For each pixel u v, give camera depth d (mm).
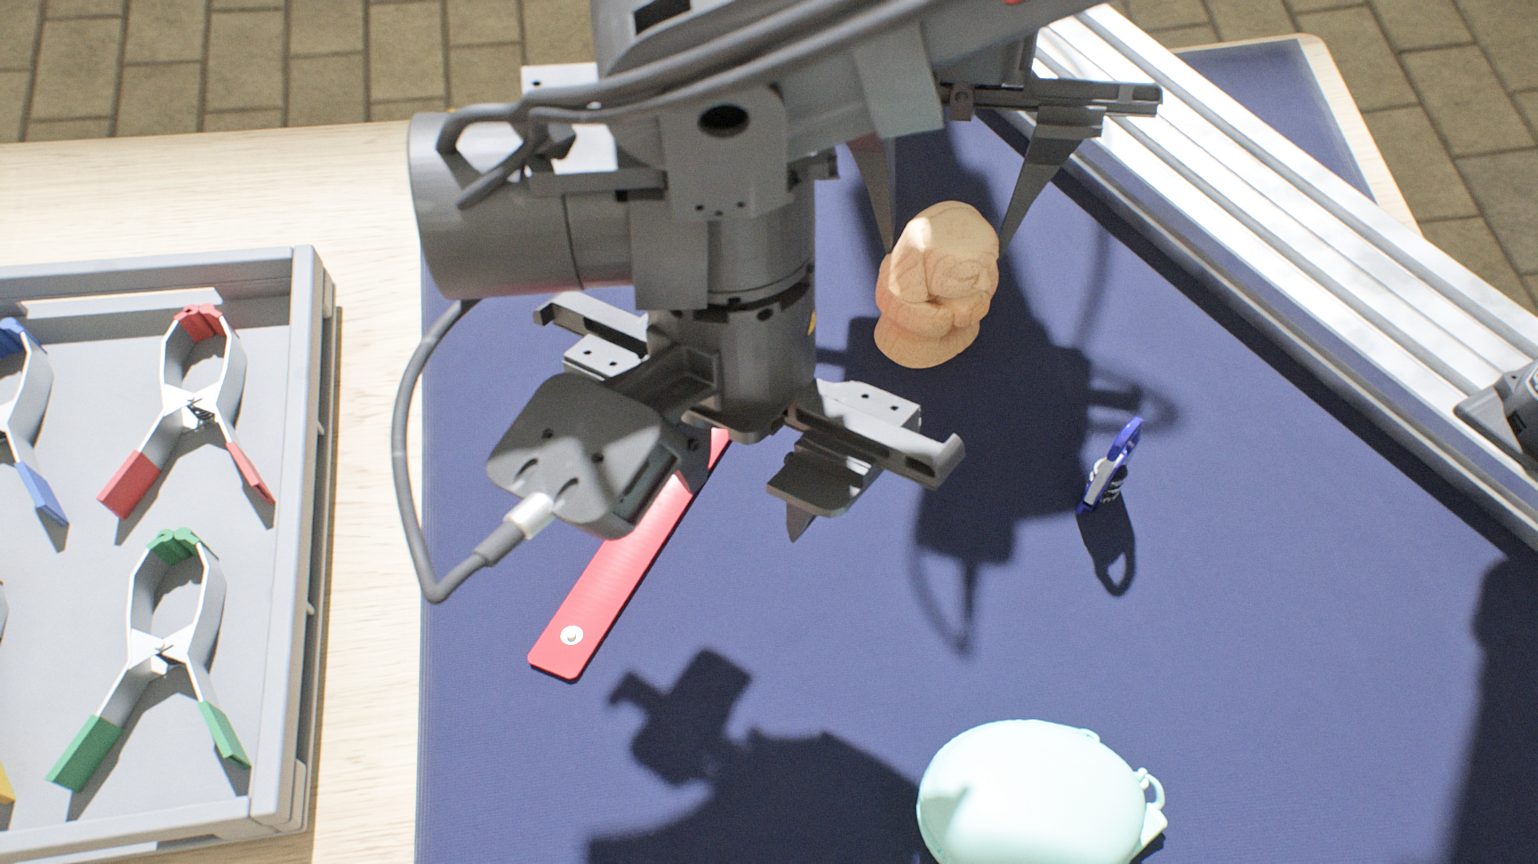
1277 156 731
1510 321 669
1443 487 664
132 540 641
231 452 640
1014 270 742
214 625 611
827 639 624
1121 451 597
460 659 621
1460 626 625
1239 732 599
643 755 595
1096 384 700
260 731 556
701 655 620
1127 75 766
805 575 642
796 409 472
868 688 611
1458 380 655
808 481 470
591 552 650
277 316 712
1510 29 1810
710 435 554
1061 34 785
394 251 755
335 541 657
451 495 668
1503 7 1832
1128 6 1861
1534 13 1824
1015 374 704
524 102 349
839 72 333
